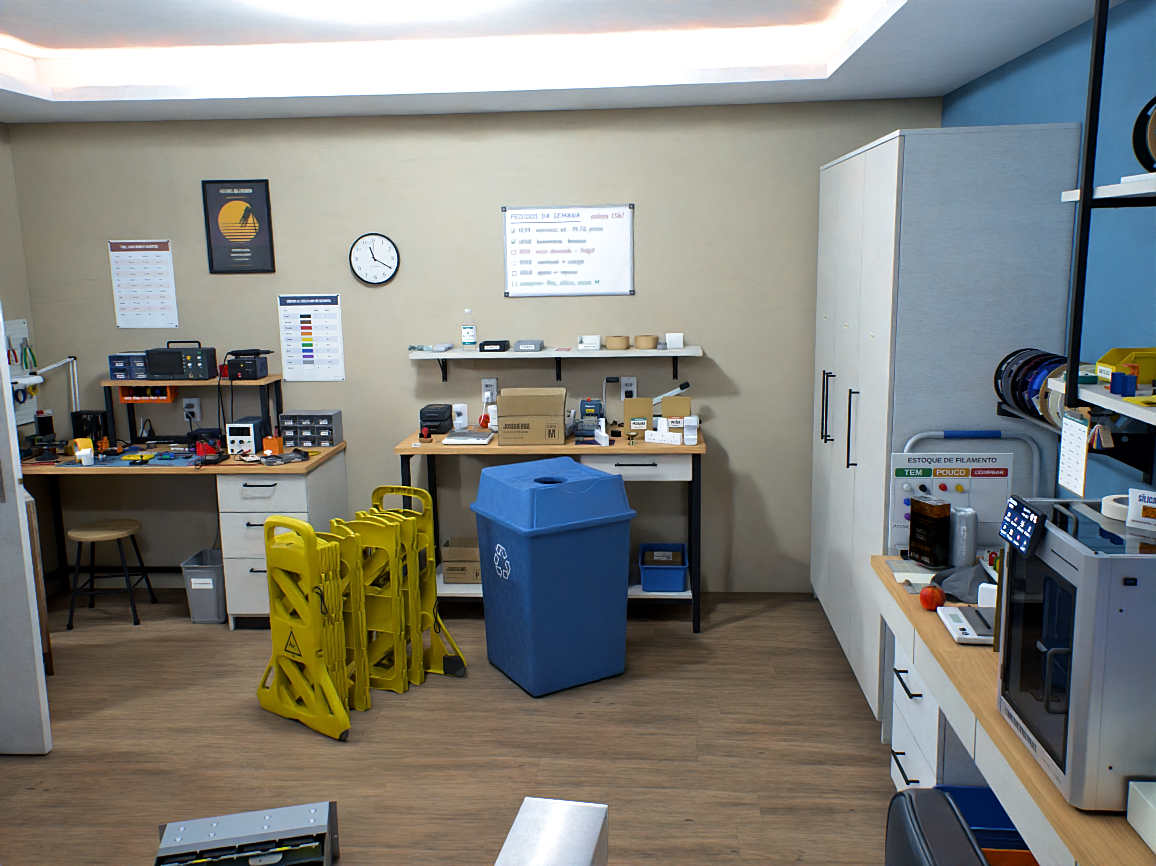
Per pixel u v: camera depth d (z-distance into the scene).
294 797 3.275
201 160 4.936
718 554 5.080
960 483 3.063
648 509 5.068
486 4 3.525
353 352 5.046
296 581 3.843
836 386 4.253
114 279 5.073
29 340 5.126
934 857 0.751
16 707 3.568
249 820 2.830
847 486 4.026
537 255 4.877
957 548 2.975
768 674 4.123
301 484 4.552
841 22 3.946
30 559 3.499
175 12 3.590
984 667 2.311
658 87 4.144
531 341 4.920
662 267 4.848
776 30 4.058
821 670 4.154
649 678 4.105
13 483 3.418
